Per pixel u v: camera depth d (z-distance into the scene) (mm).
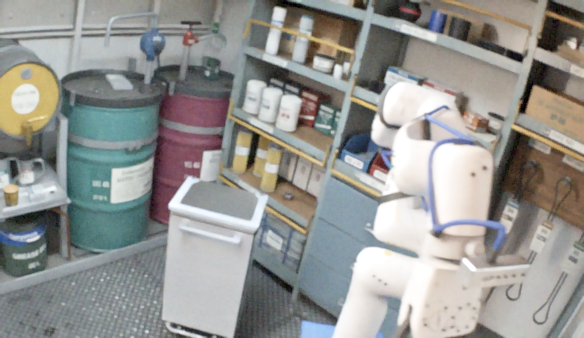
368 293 929
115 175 2340
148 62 2394
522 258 468
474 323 546
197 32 3137
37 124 1940
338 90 2624
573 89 1750
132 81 2613
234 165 2749
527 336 2049
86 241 2465
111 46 2746
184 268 1925
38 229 2091
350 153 2151
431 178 537
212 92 2614
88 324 2000
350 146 2216
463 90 2128
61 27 2391
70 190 2368
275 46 2413
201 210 1814
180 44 3153
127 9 2681
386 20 1889
